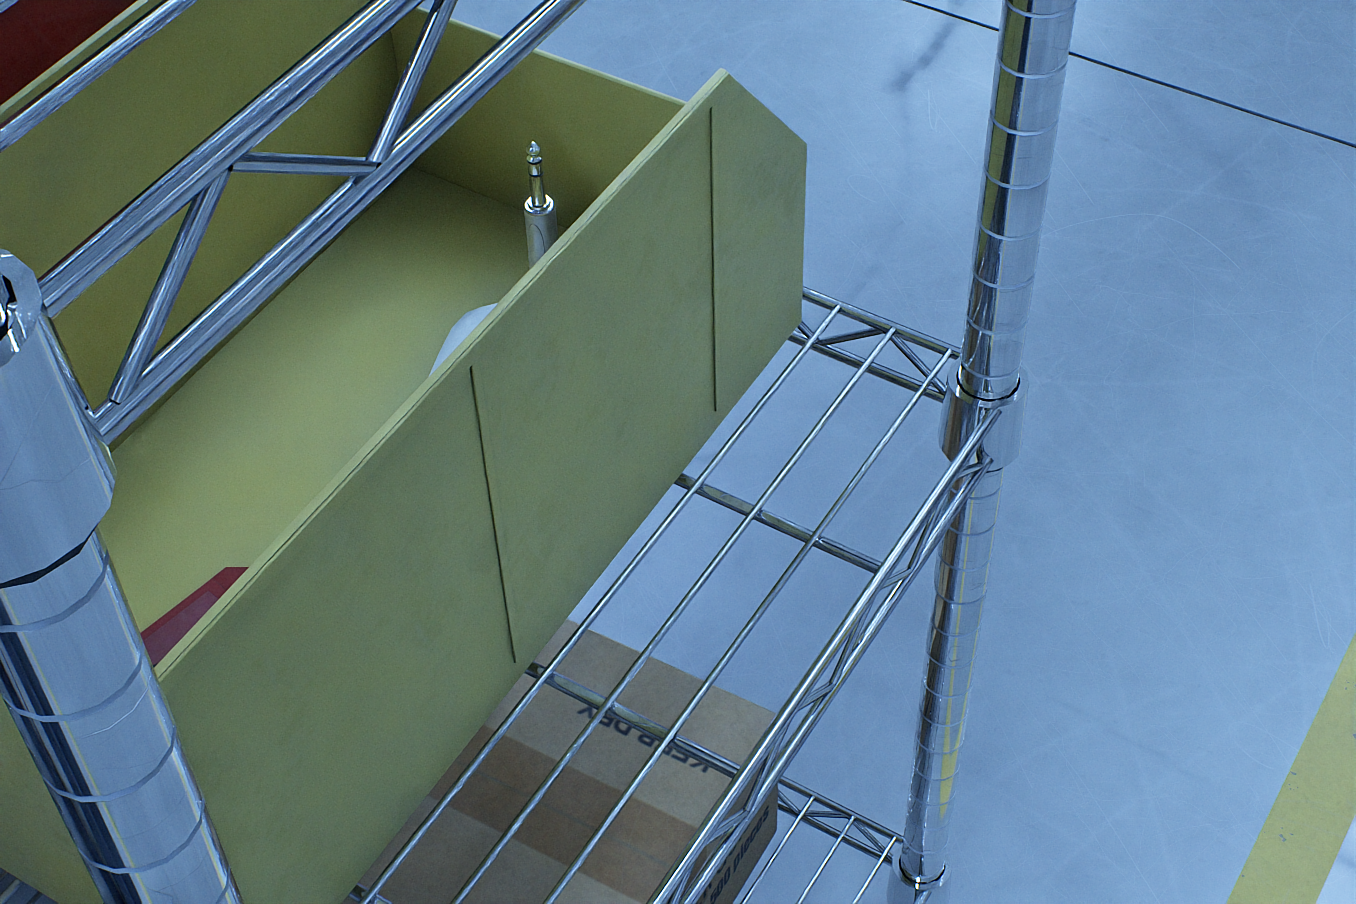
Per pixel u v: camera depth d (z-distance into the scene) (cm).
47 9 74.4
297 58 80.5
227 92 77.4
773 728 70.3
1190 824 130.9
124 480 78.6
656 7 194.5
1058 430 155.0
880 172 176.7
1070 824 131.1
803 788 115.0
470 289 85.5
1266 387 157.5
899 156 178.1
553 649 107.4
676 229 69.0
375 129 87.4
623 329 68.3
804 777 134.2
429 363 82.5
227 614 52.6
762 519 77.4
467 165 88.9
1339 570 144.9
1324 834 129.9
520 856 98.8
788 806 117.2
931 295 165.7
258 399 81.4
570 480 69.2
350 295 85.5
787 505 150.6
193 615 73.7
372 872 98.5
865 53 188.5
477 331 59.3
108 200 73.7
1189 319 162.9
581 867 98.3
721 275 74.3
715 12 193.7
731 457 154.1
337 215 33.5
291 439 79.8
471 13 194.7
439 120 35.1
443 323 84.1
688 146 67.2
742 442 155.1
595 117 82.1
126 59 71.6
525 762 102.6
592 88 81.0
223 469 78.8
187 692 52.5
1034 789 133.0
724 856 70.3
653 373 72.1
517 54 36.5
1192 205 172.5
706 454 154.3
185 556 75.8
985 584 90.9
